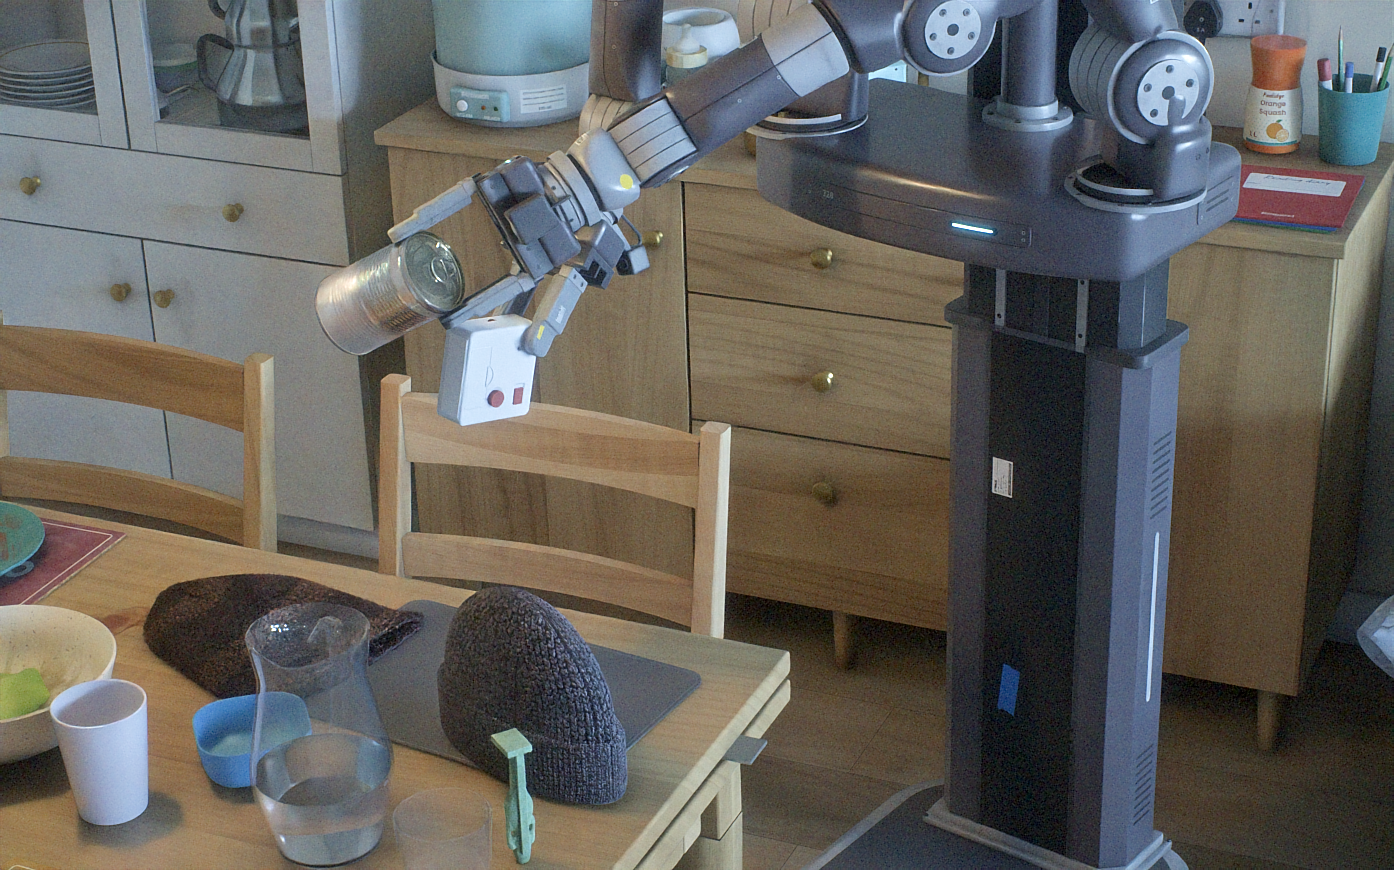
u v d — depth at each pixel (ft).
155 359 9.202
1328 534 11.472
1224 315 10.796
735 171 11.450
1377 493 12.310
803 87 7.139
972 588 9.360
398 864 6.849
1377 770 11.618
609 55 7.514
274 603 8.012
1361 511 12.382
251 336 13.301
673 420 12.158
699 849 7.918
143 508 9.425
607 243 7.493
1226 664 11.477
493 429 8.697
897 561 11.968
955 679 9.573
